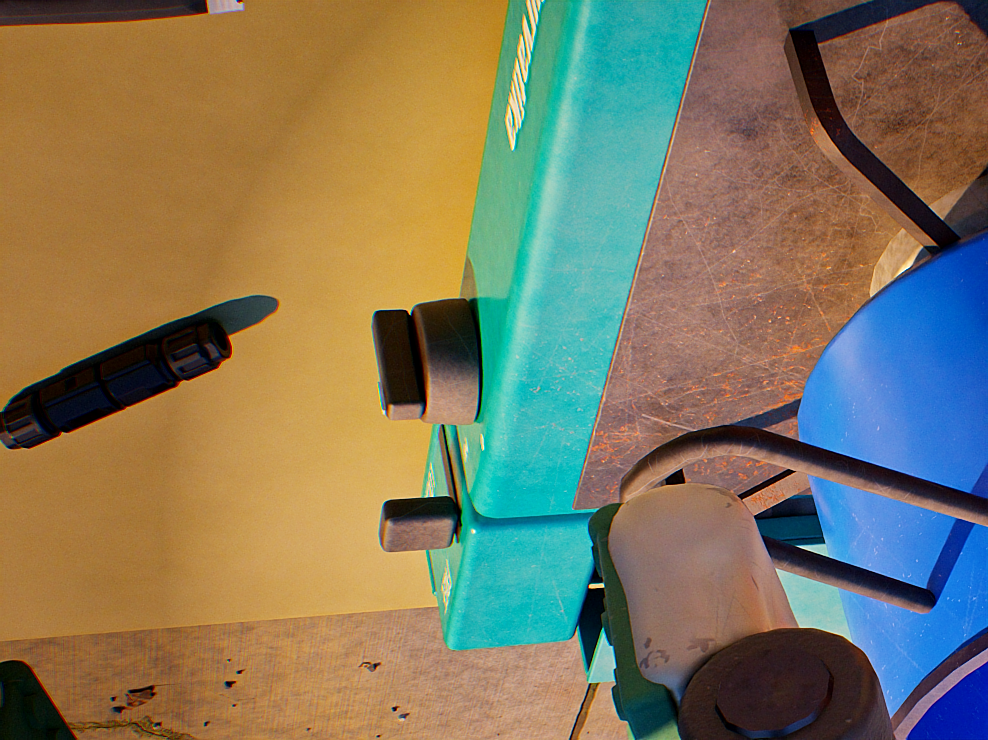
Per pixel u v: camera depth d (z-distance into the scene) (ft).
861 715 0.512
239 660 7.535
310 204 2.130
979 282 1.775
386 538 2.275
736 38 1.711
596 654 2.442
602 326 1.999
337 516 2.608
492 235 2.018
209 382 2.329
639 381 2.077
